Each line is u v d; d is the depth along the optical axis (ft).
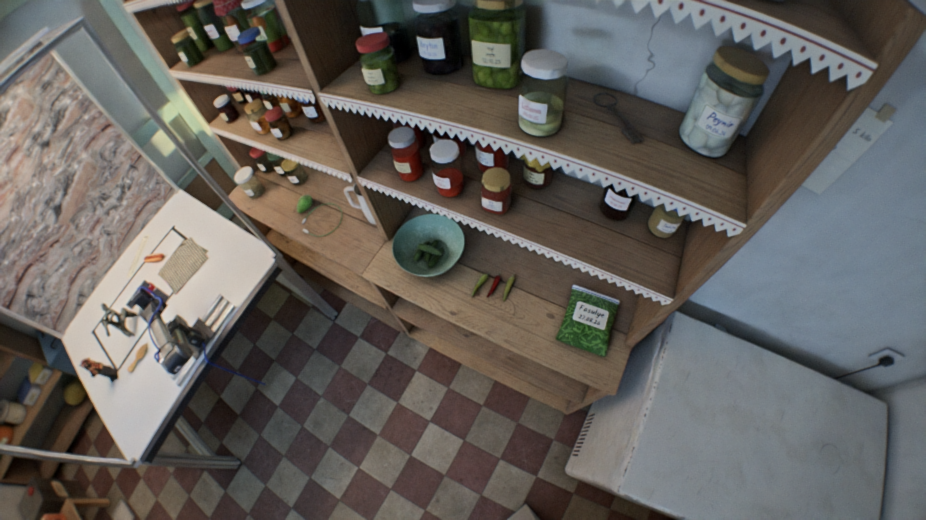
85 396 5.465
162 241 4.993
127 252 4.970
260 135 3.736
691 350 3.073
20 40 3.002
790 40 0.795
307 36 2.036
